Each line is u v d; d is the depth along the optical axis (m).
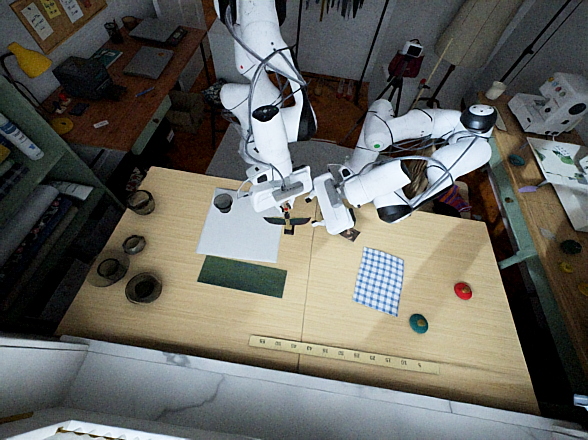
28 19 1.333
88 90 1.434
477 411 0.708
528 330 1.557
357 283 0.911
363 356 0.793
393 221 0.792
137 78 1.633
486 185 2.434
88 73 1.391
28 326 1.223
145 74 1.623
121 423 0.561
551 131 1.652
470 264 0.993
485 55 2.202
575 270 1.190
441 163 0.803
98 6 1.721
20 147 1.131
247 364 0.760
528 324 1.792
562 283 1.150
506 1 1.880
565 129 1.655
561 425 0.709
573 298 1.118
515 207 1.443
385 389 0.716
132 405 0.652
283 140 0.650
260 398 0.681
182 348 0.767
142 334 0.777
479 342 0.848
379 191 0.728
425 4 2.427
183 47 1.858
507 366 0.819
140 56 1.716
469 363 0.813
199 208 1.017
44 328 1.309
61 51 1.538
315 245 0.977
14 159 1.191
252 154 1.270
